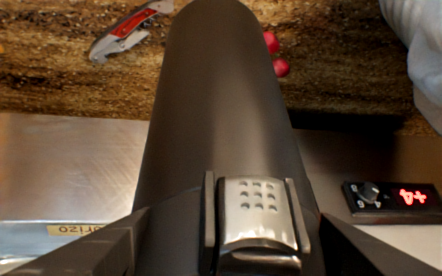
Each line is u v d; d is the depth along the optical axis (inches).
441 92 12.33
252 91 6.16
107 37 17.06
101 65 18.81
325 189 16.58
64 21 16.98
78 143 15.96
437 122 13.85
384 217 16.07
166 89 6.78
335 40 19.17
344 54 19.85
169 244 3.86
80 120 16.88
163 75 7.56
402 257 3.28
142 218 4.10
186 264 3.61
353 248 3.52
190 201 4.17
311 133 18.98
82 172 14.99
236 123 5.28
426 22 12.56
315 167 17.40
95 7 16.67
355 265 3.47
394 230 15.65
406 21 15.36
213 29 8.02
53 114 20.71
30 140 15.63
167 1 16.16
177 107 5.93
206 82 6.22
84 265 2.99
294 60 19.79
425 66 13.14
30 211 13.46
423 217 16.45
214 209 3.55
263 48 8.34
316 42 19.14
